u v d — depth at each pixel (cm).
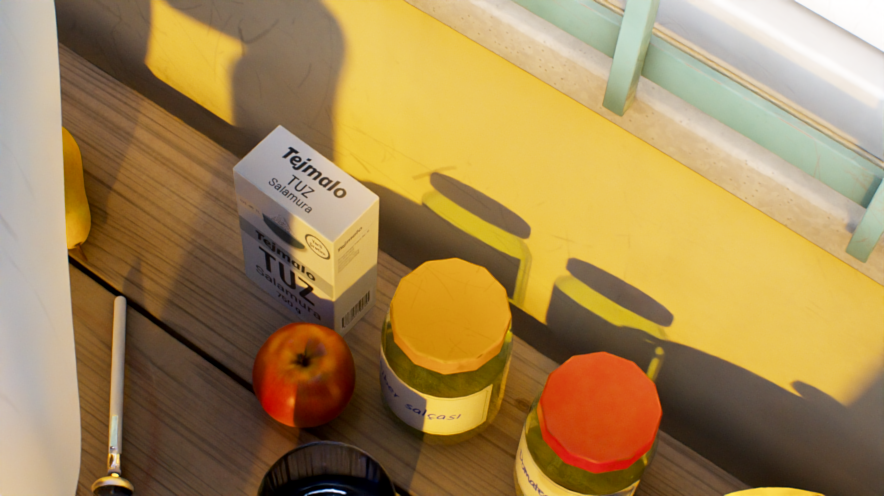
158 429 98.5
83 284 103.8
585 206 90.2
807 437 93.9
